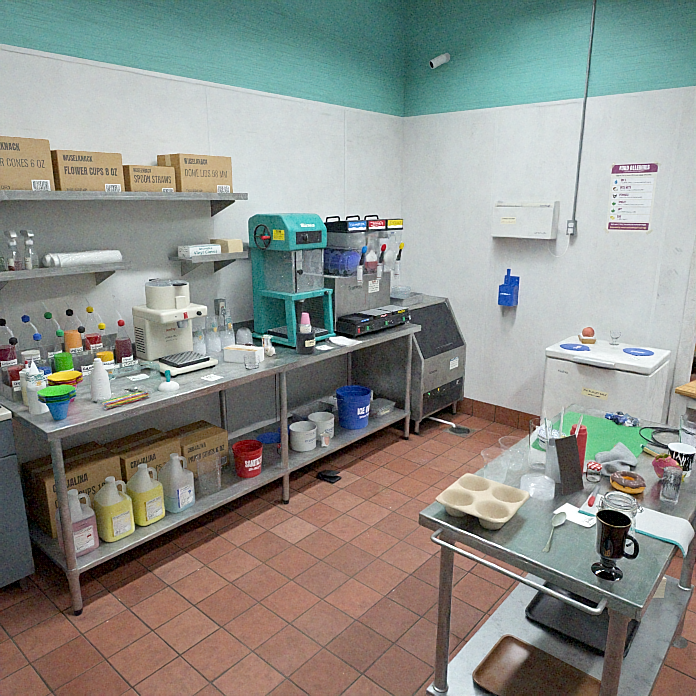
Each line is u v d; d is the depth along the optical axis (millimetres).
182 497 2908
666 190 3591
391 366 4445
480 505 1633
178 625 2458
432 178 4672
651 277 3740
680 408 2779
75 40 2742
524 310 4361
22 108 2620
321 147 4093
